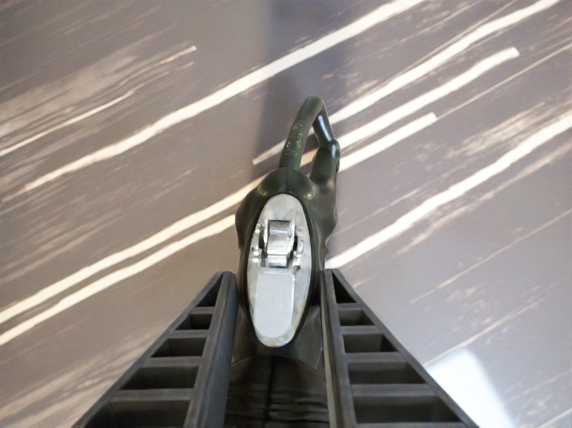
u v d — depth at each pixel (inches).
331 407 3.15
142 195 6.67
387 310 6.20
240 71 6.99
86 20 7.27
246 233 4.79
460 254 6.31
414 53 6.92
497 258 6.27
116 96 6.99
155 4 7.27
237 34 7.11
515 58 6.83
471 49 6.89
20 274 6.52
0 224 6.68
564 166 6.48
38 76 7.11
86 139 6.88
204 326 3.82
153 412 2.99
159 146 6.81
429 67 6.86
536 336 6.06
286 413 3.62
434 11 7.04
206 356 3.25
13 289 6.48
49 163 6.83
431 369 6.03
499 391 5.95
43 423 6.12
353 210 6.49
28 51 7.20
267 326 3.77
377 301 6.23
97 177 6.75
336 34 7.04
